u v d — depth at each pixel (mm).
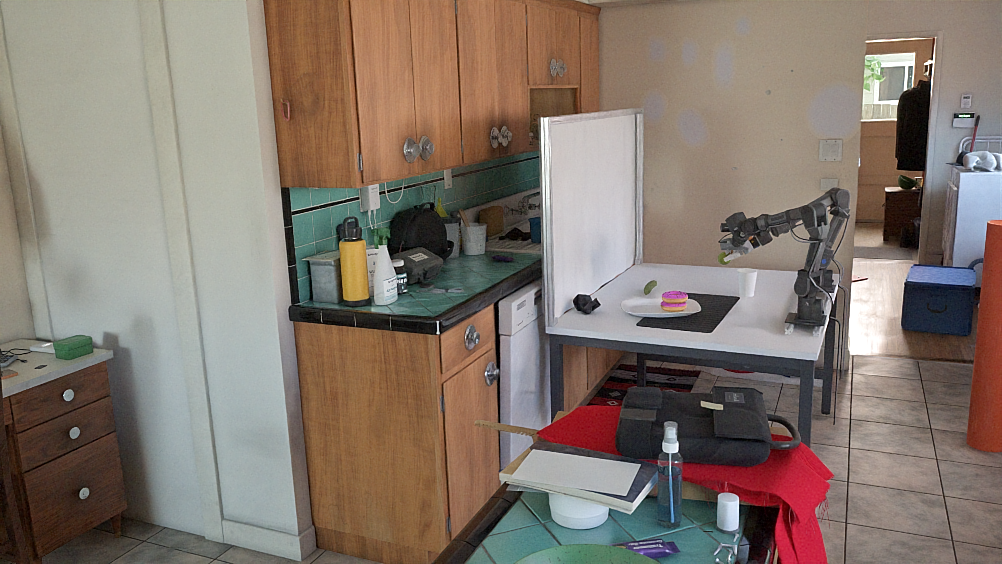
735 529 1260
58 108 2902
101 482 2948
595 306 3335
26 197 3054
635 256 4280
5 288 3081
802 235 4551
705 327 3074
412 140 2831
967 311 5083
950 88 6795
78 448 2853
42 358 2876
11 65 2953
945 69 6780
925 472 3361
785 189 4536
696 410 1462
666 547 1198
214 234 2735
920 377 4444
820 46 4311
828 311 3241
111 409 2970
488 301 2855
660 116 4731
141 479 3146
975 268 5948
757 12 4401
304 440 2873
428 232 3286
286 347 2754
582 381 3991
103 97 2802
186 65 2630
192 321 2839
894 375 4482
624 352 4753
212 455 2940
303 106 2575
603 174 3728
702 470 1349
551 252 3101
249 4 2498
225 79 2578
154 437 3065
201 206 2732
